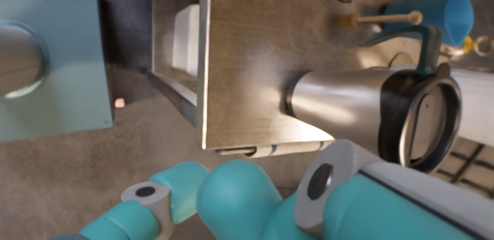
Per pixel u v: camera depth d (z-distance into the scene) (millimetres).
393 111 189
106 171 1127
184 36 722
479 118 220
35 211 1041
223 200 72
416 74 194
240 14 281
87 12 698
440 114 218
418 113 201
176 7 848
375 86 214
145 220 96
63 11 672
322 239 56
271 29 300
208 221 76
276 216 70
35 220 1050
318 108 272
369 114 209
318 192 54
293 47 318
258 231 75
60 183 1058
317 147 469
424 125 208
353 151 50
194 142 1259
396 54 395
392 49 389
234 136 318
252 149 417
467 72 245
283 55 315
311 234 57
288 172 1552
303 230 59
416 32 198
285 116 341
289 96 324
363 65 372
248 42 293
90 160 1087
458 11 309
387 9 354
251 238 75
